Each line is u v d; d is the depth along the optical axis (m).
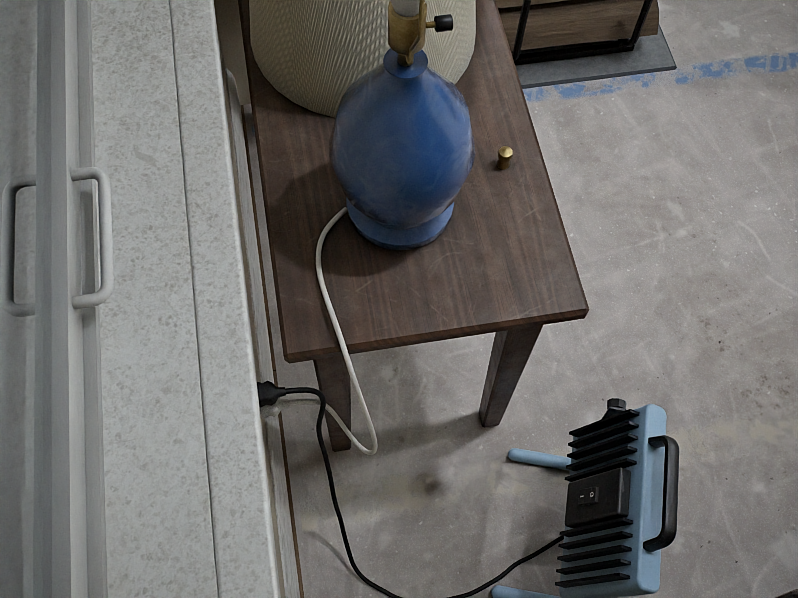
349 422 1.354
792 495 1.455
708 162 1.753
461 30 1.141
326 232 1.087
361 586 1.377
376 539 1.410
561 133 1.779
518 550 1.406
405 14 0.809
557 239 1.095
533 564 1.397
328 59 1.092
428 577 1.385
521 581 1.385
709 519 1.434
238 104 1.722
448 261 1.078
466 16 1.136
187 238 0.761
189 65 0.848
